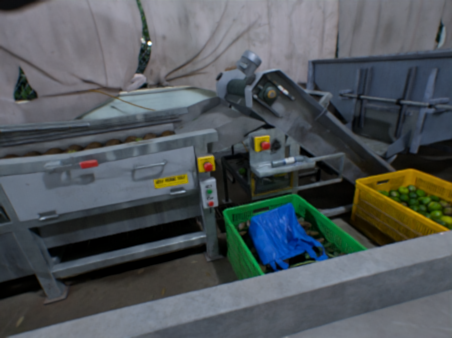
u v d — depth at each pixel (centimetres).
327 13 253.9
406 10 268.0
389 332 28.5
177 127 186.0
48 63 202.5
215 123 154.8
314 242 107.1
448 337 27.8
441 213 127.6
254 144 117.1
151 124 180.2
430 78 141.4
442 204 133.2
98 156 100.0
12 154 161.4
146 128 180.9
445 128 141.1
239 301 25.7
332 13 254.7
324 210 173.8
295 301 26.7
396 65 160.8
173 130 186.2
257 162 125.3
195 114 188.0
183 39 222.6
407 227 118.6
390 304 31.2
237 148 288.5
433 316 30.0
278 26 244.0
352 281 27.6
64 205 103.3
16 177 94.1
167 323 24.0
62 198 101.9
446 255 29.7
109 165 102.2
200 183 113.0
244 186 141.7
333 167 149.7
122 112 241.1
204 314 24.7
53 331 24.2
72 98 220.0
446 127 140.6
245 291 26.8
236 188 213.4
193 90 252.0
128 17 204.4
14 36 190.2
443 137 142.9
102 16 200.5
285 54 255.8
